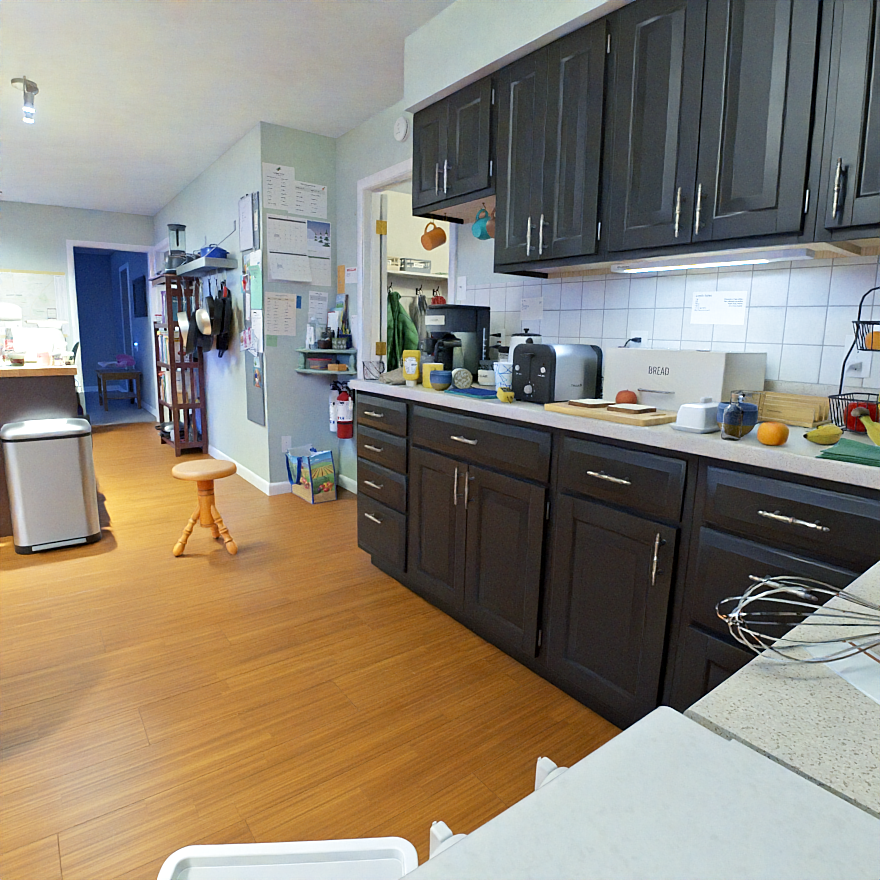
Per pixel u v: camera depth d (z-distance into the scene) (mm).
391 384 2284
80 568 2585
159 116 3333
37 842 1167
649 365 1651
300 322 3791
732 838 233
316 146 3661
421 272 5152
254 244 3640
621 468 1411
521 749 1515
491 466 1845
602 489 1465
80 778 1356
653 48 1533
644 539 1374
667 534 1321
